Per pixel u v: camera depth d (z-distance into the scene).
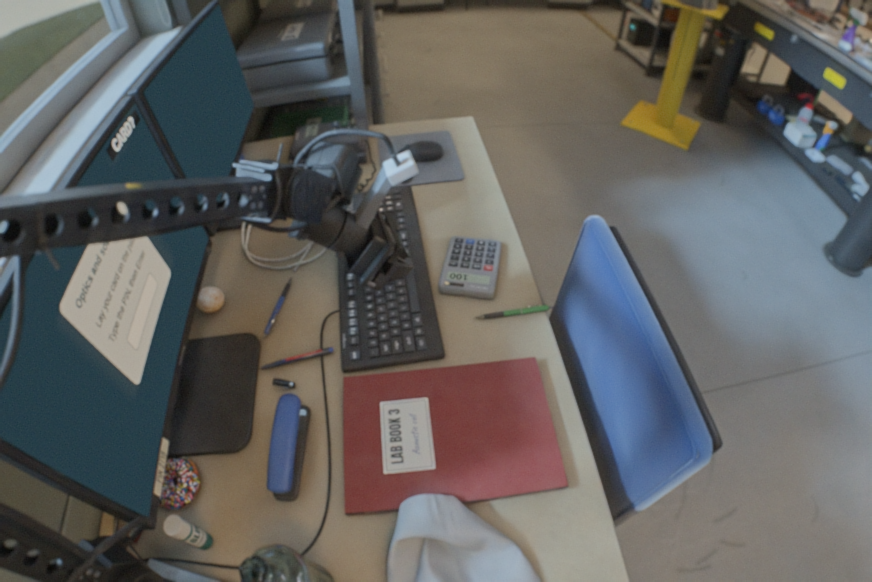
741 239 2.017
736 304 1.763
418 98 2.859
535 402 0.676
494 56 3.333
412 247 0.882
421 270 0.844
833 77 1.582
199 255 0.714
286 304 0.818
